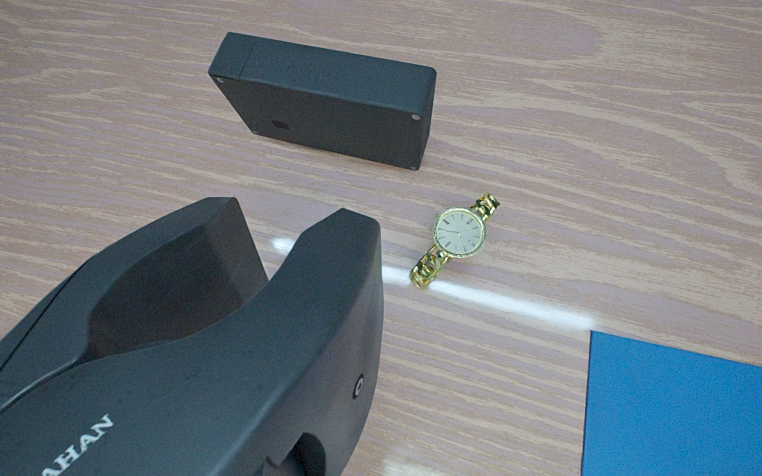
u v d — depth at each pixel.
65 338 0.081
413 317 0.261
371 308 0.112
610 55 0.308
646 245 0.260
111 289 0.093
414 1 0.346
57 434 0.065
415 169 0.289
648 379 0.233
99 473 0.060
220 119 0.328
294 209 0.295
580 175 0.280
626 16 0.318
